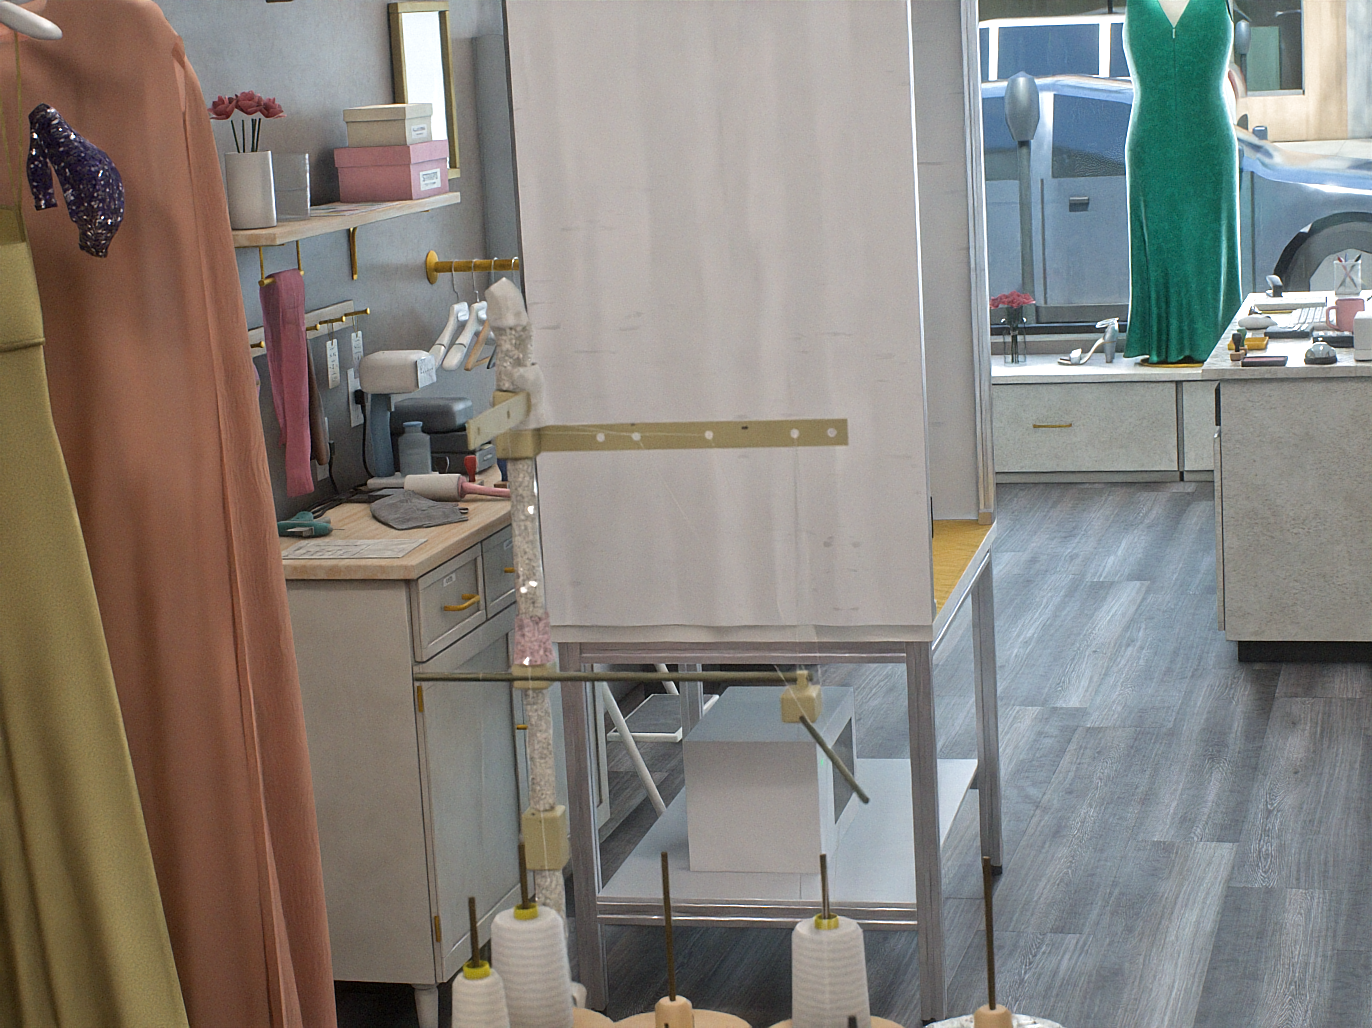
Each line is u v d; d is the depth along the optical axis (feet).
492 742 16.347
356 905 15.572
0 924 10.722
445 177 17.783
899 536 14.816
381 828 15.437
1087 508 30.668
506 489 16.877
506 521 16.506
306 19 17.100
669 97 14.644
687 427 7.182
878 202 14.499
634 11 14.615
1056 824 19.077
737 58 14.523
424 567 15.193
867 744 21.414
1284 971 15.999
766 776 15.815
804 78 14.454
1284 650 23.256
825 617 14.991
